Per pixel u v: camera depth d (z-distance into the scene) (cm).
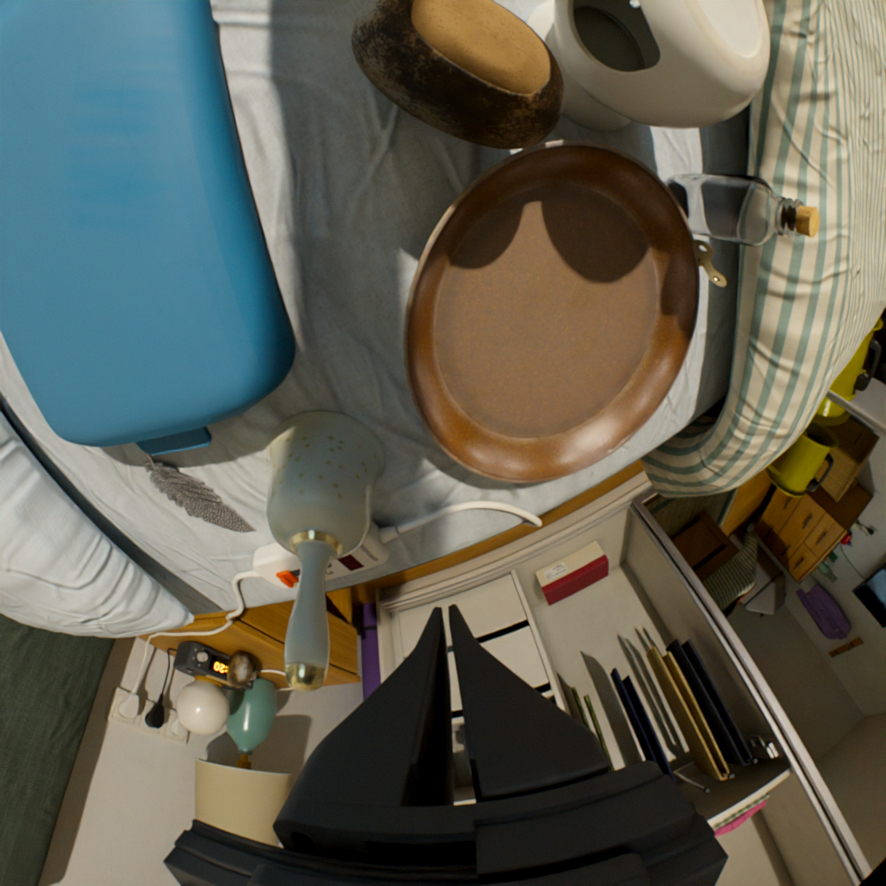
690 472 26.1
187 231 10.4
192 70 7.9
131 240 9.9
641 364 20.0
